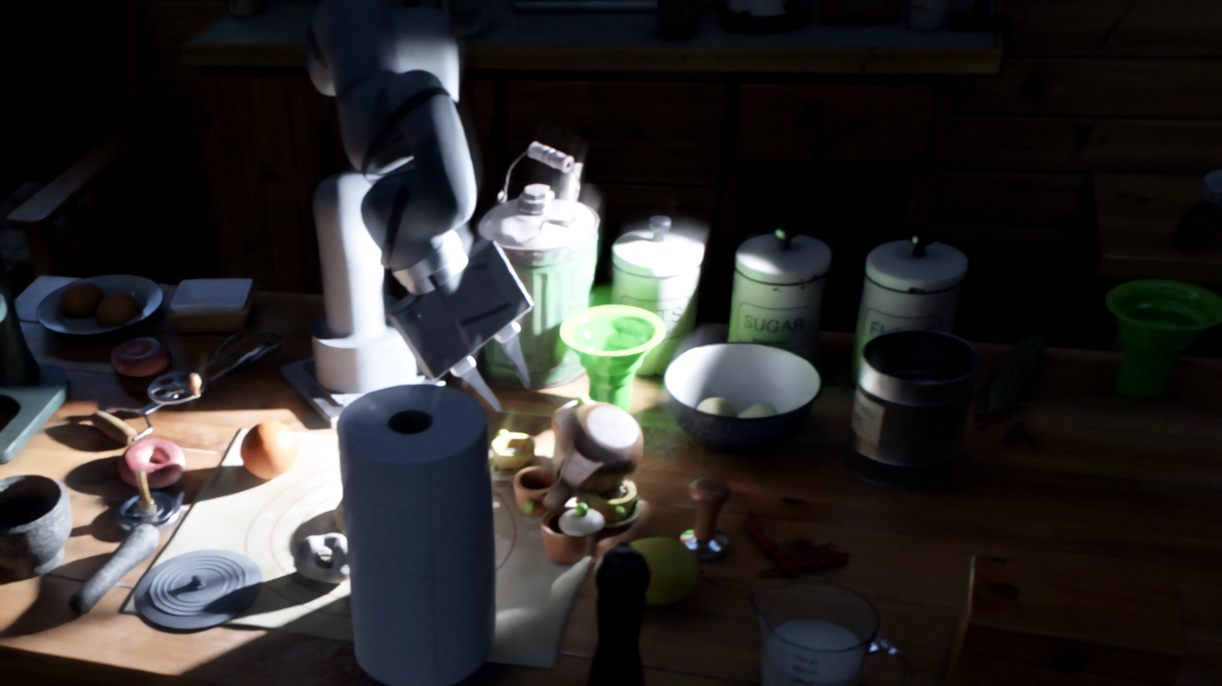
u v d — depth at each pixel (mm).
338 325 1847
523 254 1756
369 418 1335
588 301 1831
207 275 4241
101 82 3656
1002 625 1247
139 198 3858
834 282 3565
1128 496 1566
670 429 1769
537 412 1835
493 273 1537
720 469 1692
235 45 3133
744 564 1550
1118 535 1517
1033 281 3404
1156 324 1704
